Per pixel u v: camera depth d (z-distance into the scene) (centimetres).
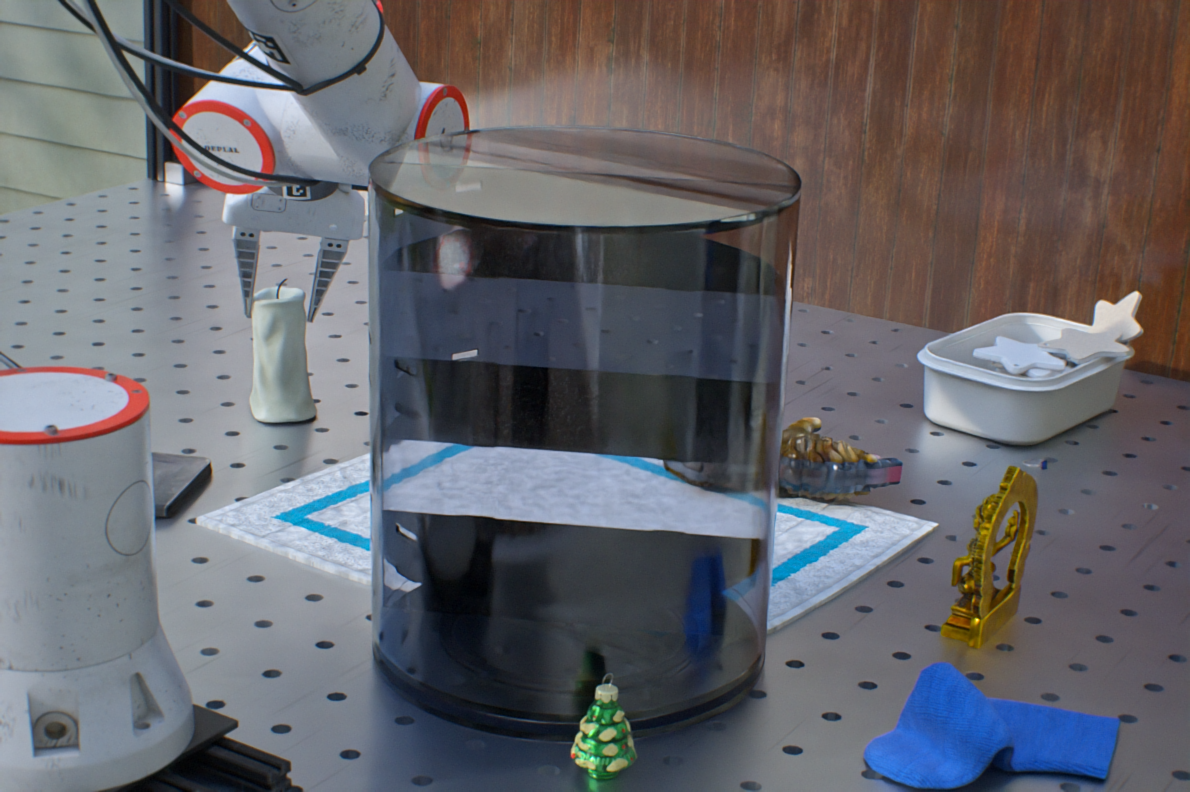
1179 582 145.3
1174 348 189.8
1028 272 195.2
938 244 199.3
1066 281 193.4
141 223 227.8
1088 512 157.5
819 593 140.0
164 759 109.0
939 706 117.3
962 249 198.1
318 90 125.0
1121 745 121.5
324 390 176.6
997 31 189.6
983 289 198.2
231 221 157.2
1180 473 166.6
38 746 105.6
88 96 365.1
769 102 204.3
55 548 102.0
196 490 153.4
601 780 115.1
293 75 124.6
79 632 104.2
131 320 193.2
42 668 104.3
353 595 137.1
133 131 361.6
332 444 164.1
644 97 211.6
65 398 105.3
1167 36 181.3
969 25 190.8
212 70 241.5
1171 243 186.9
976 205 196.0
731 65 205.2
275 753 116.1
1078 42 185.8
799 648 132.5
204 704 121.2
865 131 199.7
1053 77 188.1
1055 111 189.0
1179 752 120.9
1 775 104.9
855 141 200.6
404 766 115.5
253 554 142.7
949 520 154.7
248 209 156.3
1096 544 151.4
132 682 107.7
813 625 136.0
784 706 124.7
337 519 148.4
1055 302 194.7
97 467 101.8
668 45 208.3
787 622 135.8
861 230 203.2
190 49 242.4
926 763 116.9
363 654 128.7
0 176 382.3
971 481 162.8
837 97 200.2
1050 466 166.9
